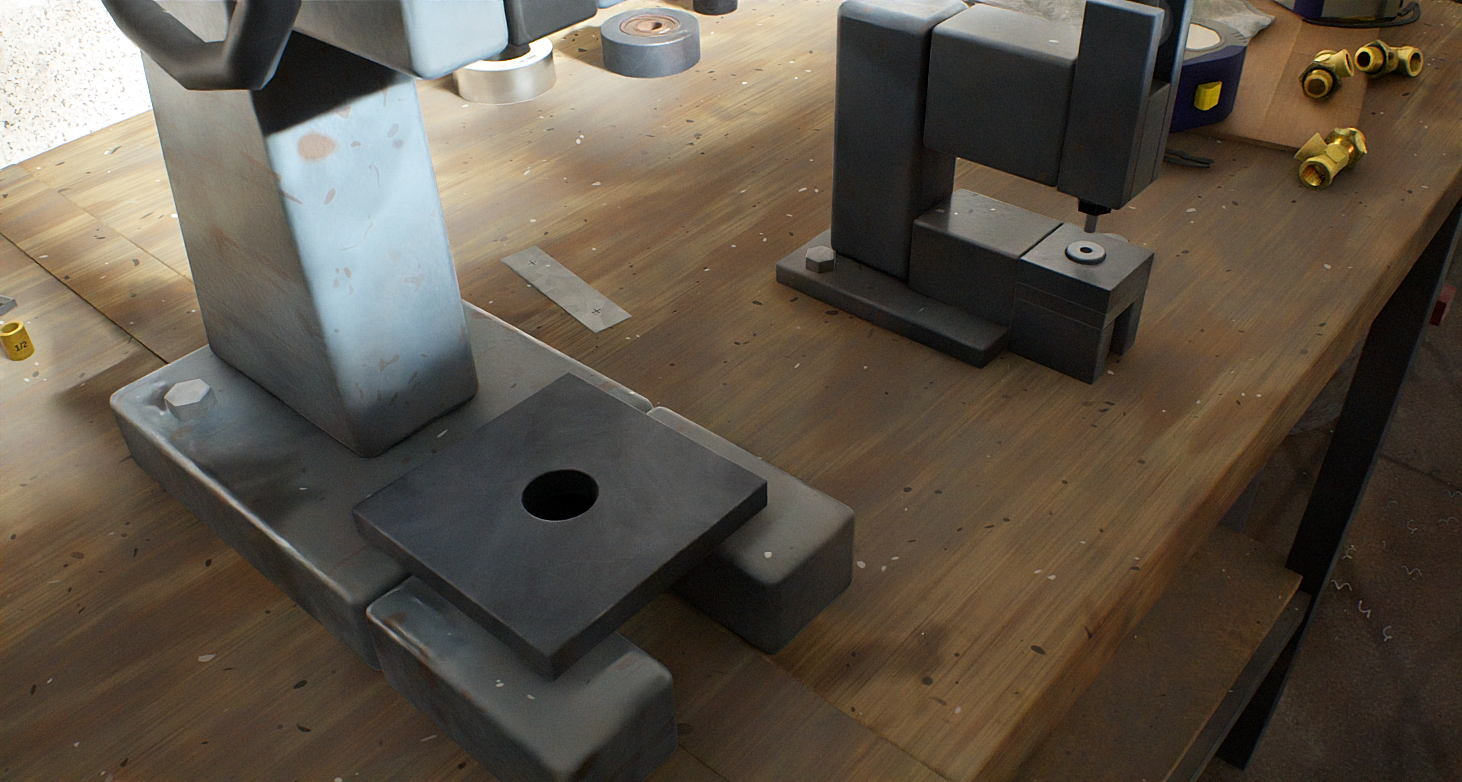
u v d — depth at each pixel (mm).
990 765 378
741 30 865
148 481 498
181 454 450
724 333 564
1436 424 1813
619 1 294
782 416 513
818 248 585
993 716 387
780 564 390
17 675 417
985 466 482
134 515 482
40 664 421
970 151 505
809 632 418
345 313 401
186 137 398
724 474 407
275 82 348
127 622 436
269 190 373
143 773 383
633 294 595
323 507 421
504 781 368
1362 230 613
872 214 560
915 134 521
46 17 738
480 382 475
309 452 446
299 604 430
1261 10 847
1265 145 687
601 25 820
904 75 508
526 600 366
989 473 479
